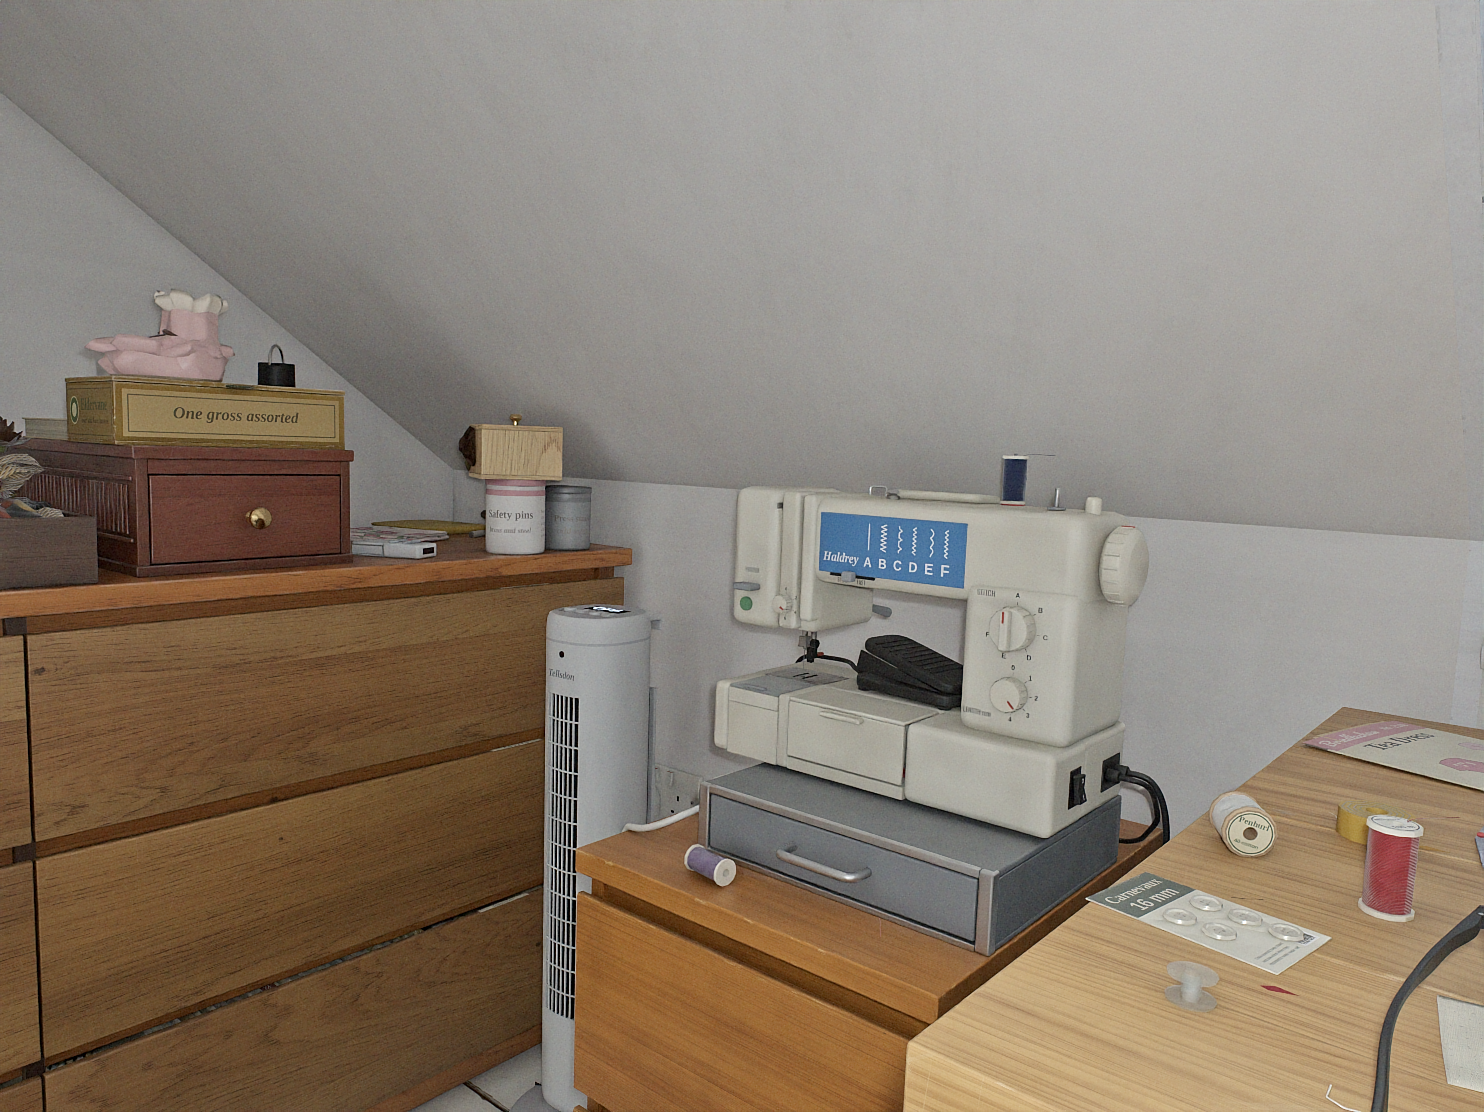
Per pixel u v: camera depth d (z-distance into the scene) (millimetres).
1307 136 675
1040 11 676
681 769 1621
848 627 1402
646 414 1423
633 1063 983
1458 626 963
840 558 1029
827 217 930
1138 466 1063
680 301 1145
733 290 1086
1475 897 550
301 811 1249
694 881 948
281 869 1237
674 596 1608
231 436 1197
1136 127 722
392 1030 1375
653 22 817
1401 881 516
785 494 1062
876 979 795
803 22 759
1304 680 1048
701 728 1588
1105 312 891
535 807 1524
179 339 1147
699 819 1017
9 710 1010
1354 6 595
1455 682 967
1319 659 1038
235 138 1233
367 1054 1350
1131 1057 391
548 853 1377
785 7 754
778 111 844
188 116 1234
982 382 1048
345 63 1022
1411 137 648
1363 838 622
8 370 1415
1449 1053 401
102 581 1081
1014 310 936
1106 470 1092
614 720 1333
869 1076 807
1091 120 731
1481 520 924
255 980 1226
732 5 772
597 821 1338
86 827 1072
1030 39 696
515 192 1094
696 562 1574
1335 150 676
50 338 1448
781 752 1056
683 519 1586
